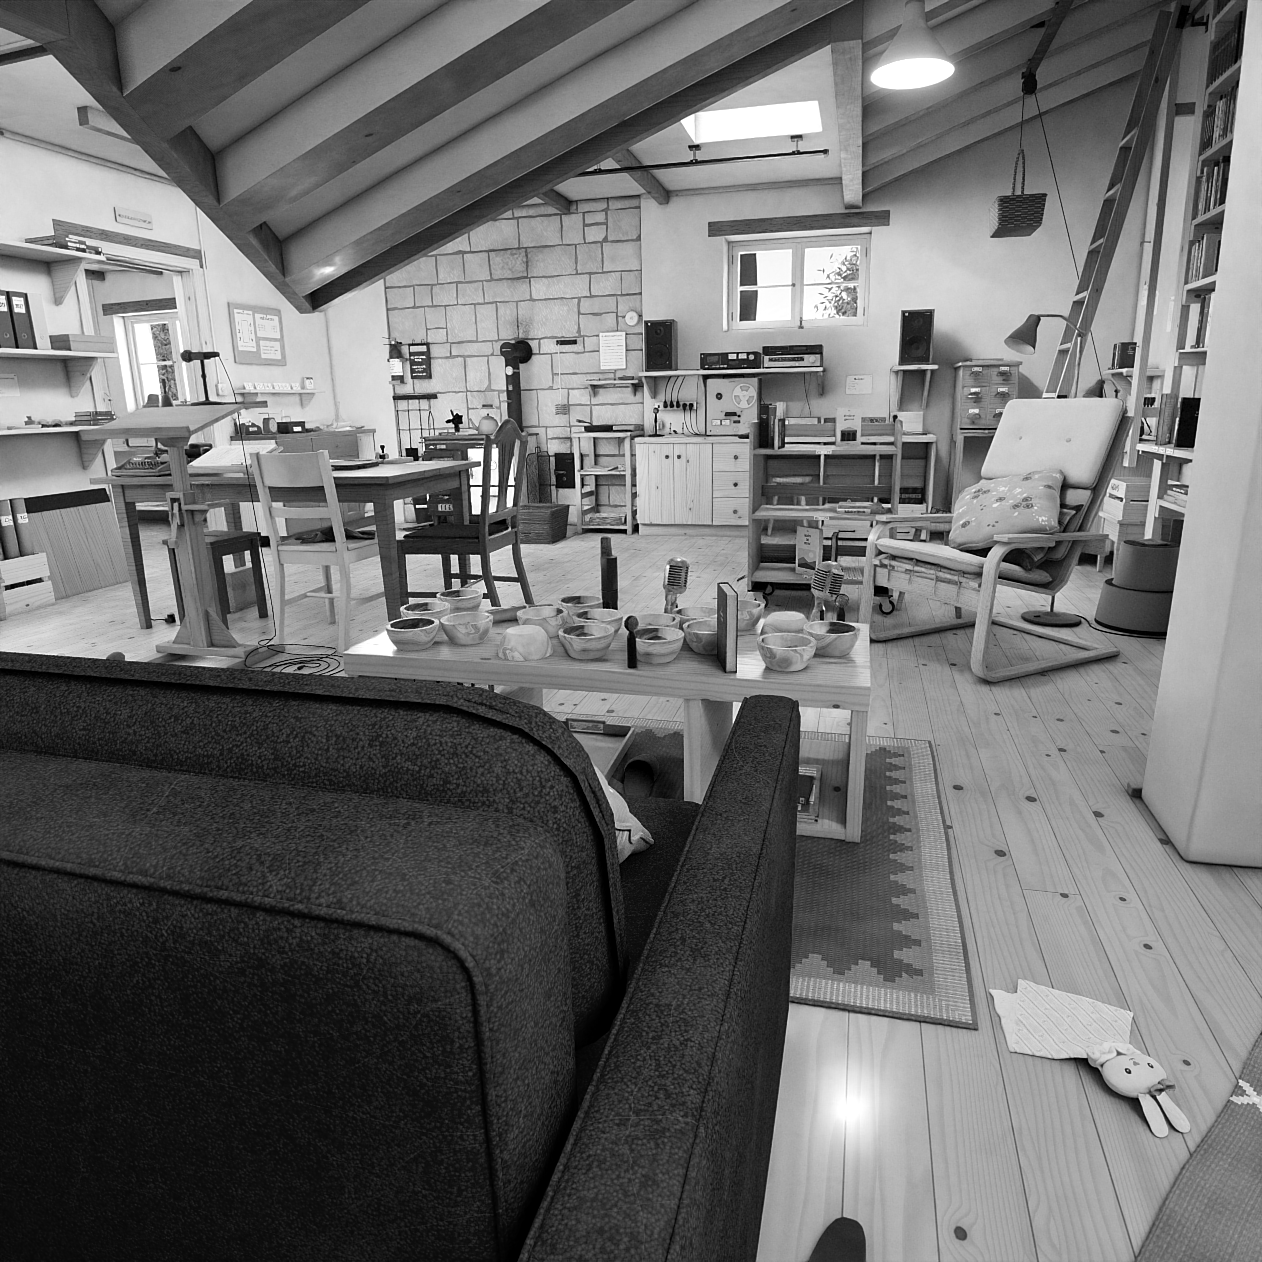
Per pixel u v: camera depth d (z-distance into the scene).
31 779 0.566
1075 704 2.789
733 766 0.969
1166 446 3.934
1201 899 1.683
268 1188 0.488
